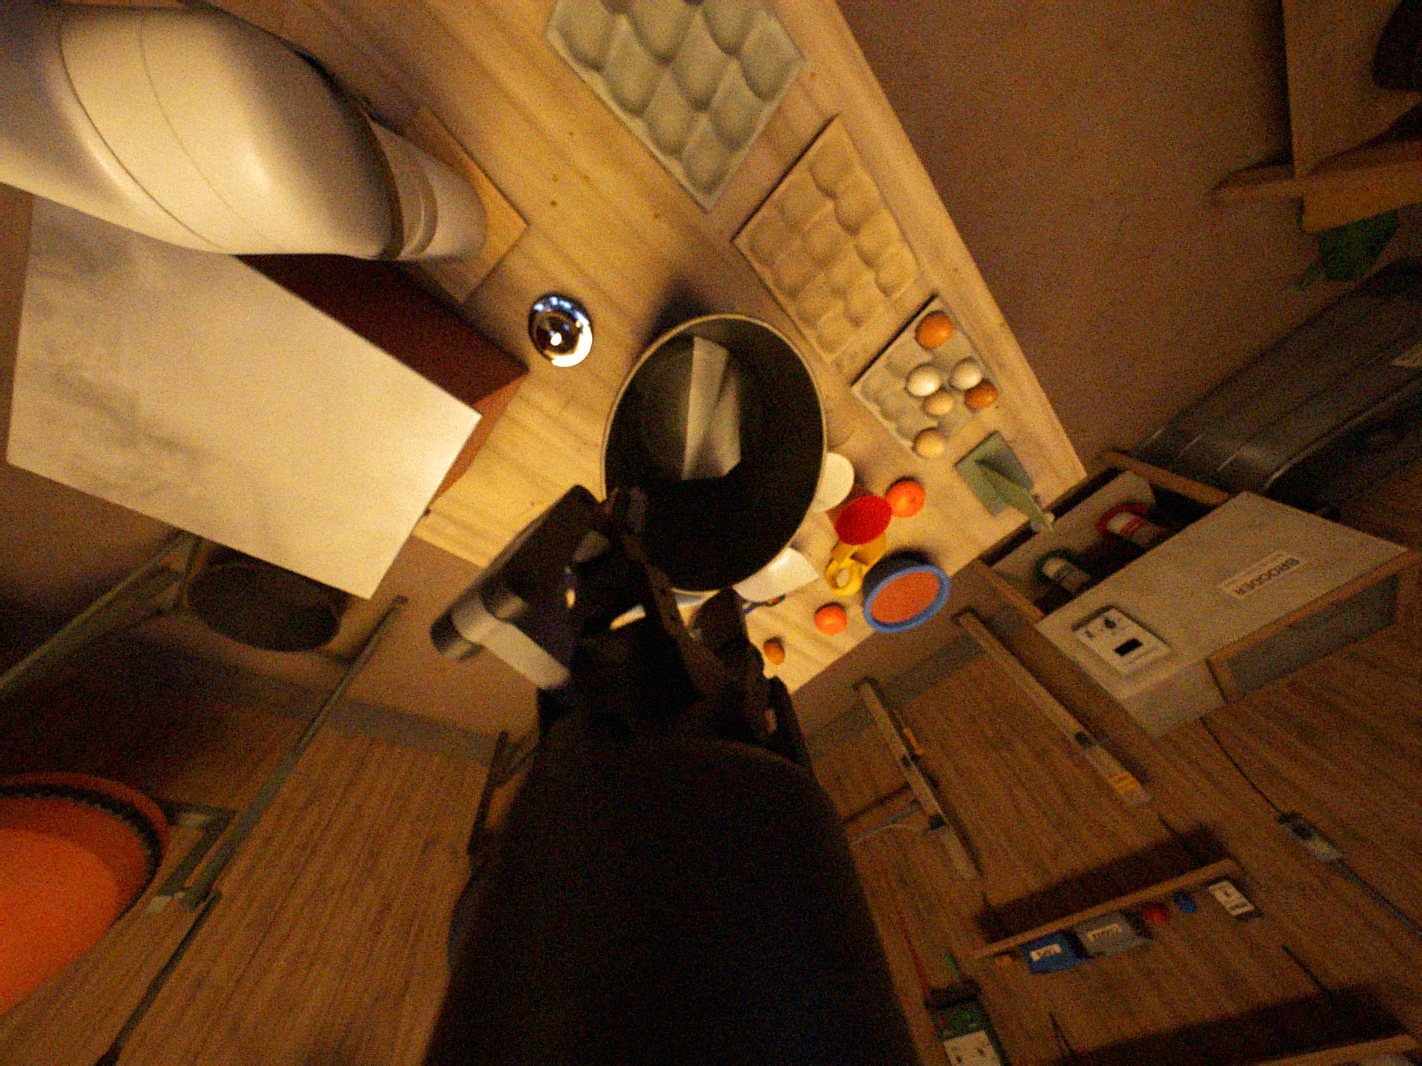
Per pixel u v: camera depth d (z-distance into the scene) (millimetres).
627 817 61
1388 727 1324
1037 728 1978
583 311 517
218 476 325
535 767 79
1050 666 2062
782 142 462
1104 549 1952
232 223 205
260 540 360
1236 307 1531
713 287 532
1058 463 771
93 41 165
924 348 592
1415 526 1476
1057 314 1451
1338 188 1084
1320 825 1327
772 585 747
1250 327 1584
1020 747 1990
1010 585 2003
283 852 1552
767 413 479
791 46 405
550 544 96
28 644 1487
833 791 2561
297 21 370
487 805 2028
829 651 994
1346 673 1430
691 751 70
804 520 393
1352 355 1457
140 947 1237
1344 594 1144
